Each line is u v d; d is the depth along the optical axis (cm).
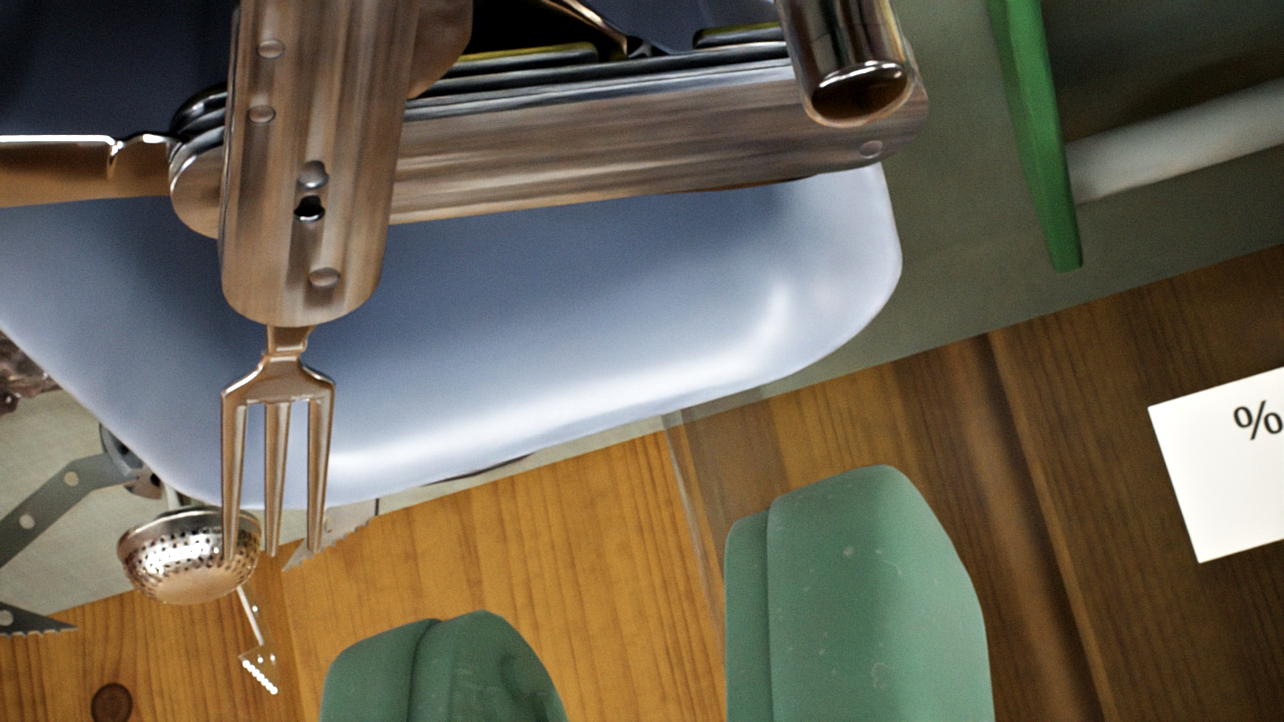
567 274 49.5
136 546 69.5
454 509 85.9
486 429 49.6
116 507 81.0
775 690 15.8
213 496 48.6
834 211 45.6
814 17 25.7
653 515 84.4
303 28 33.7
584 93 37.9
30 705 86.4
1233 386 48.9
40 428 75.6
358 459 49.8
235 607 86.6
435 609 84.7
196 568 69.4
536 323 49.4
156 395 45.8
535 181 38.9
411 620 84.7
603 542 84.4
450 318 49.7
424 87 35.2
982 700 16.7
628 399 49.5
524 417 49.6
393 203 38.7
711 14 42.7
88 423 75.9
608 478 85.2
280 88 34.4
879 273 47.0
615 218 49.7
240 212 36.2
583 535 84.6
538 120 37.9
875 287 47.4
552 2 38.7
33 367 56.0
